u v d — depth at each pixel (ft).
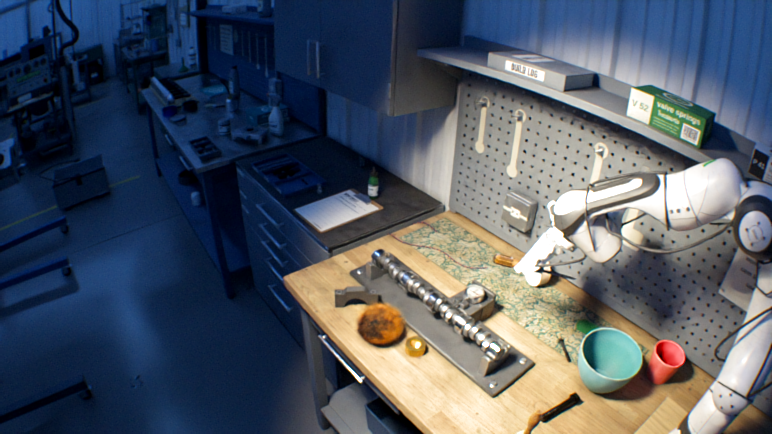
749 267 2.731
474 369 3.574
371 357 3.741
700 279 3.216
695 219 2.130
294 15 5.735
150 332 7.469
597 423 3.053
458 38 4.955
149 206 11.429
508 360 3.653
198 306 8.234
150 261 9.329
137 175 13.101
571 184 4.203
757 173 2.147
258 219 6.865
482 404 3.314
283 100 8.843
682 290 3.408
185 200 10.459
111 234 10.153
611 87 3.478
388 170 6.927
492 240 5.320
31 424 4.964
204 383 6.644
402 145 6.456
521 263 3.249
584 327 4.028
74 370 6.290
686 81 2.916
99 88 24.757
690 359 3.431
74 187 10.977
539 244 3.436
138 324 7.601
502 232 5.199
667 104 2.575
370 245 5.160
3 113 21.241
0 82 20.015
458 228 5.517
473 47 4.625
